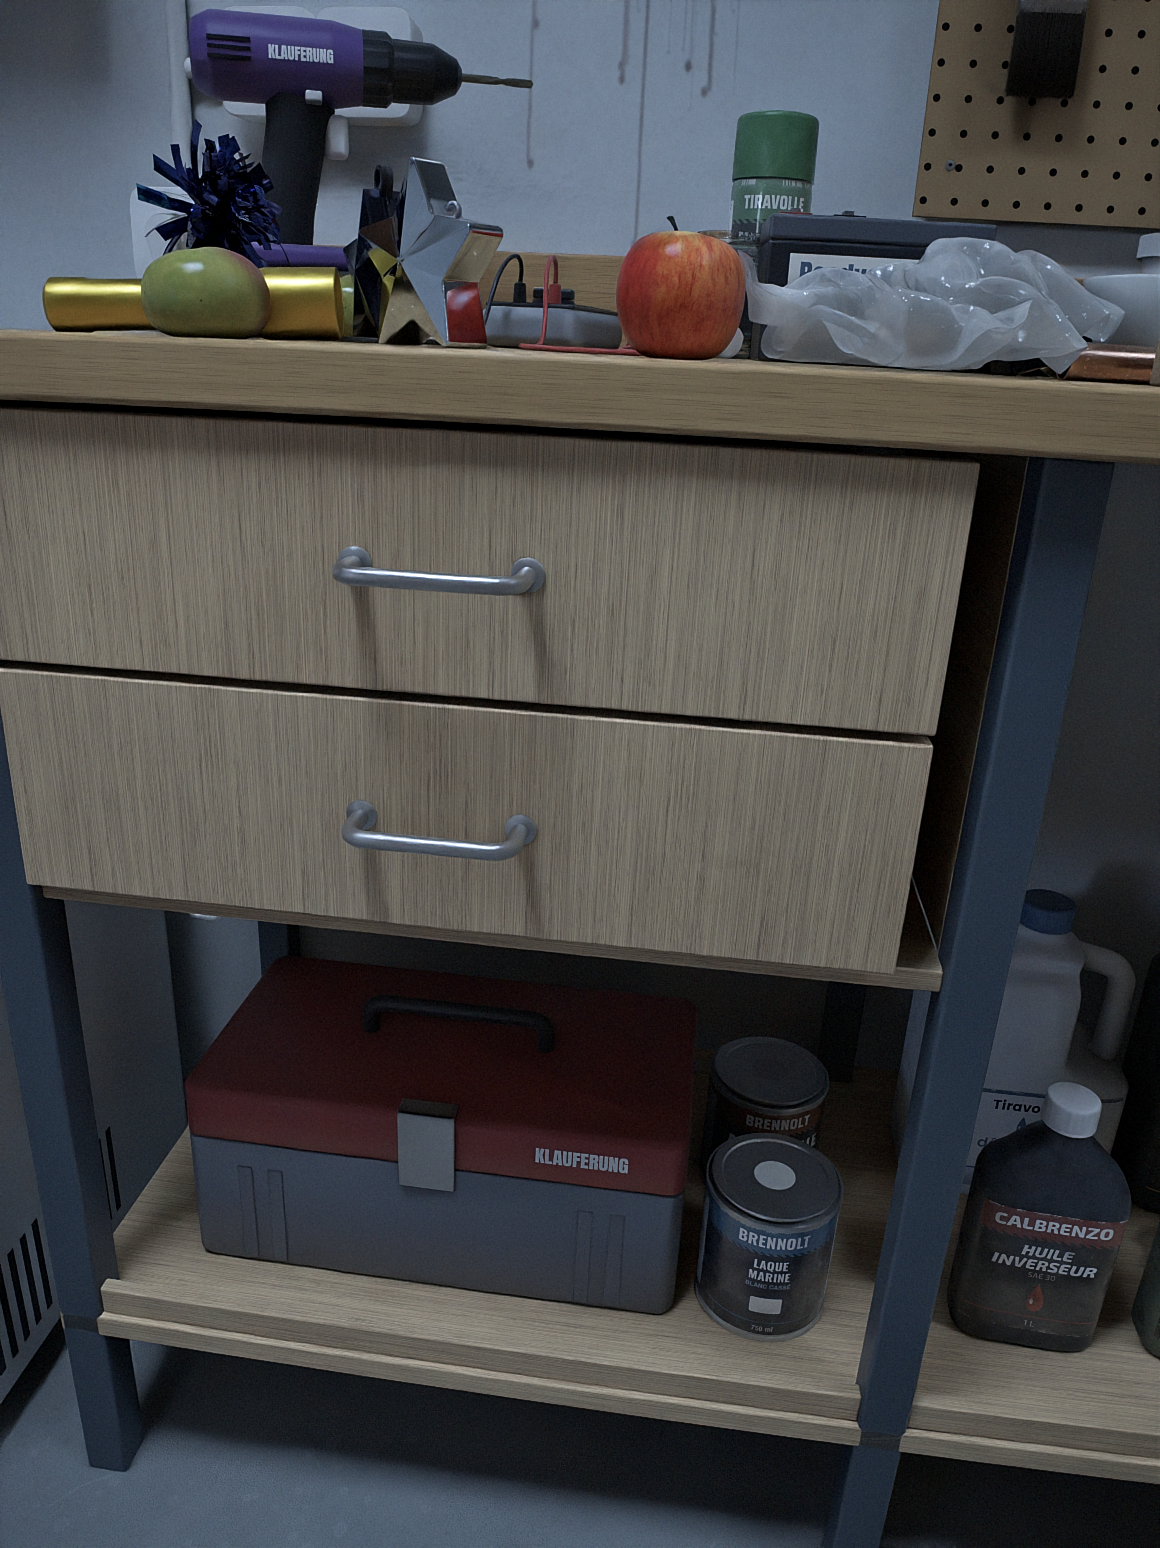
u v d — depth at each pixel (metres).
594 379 0.548
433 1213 0.876
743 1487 0.941
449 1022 0.960
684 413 0.548
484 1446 0.966
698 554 0.583
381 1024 0.952
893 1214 0.752
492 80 0.838
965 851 0.648
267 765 0.658
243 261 0.590
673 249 0.557
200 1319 0.852
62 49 0.977
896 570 0.573
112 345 0.571
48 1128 0.795
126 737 0.663
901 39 0.897
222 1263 0.916
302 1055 0.906
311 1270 0.915
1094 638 1.048
